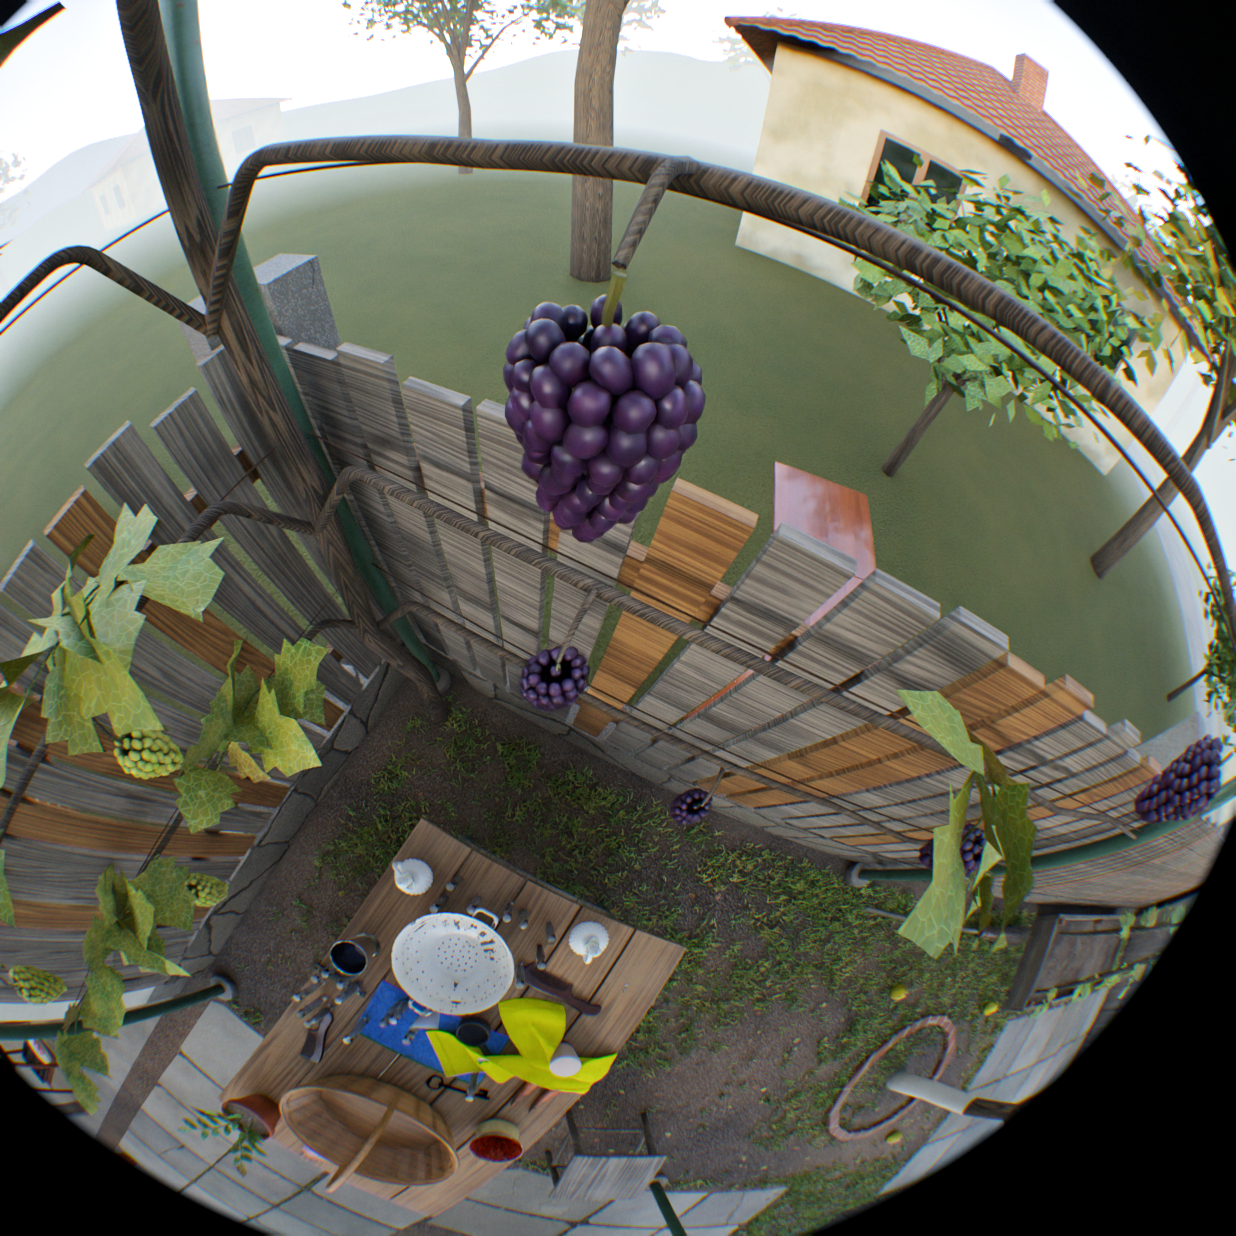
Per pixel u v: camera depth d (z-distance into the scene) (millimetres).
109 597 313
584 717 1256
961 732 236
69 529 413
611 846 1421
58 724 268
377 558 1111
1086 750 278
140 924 343
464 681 1740
